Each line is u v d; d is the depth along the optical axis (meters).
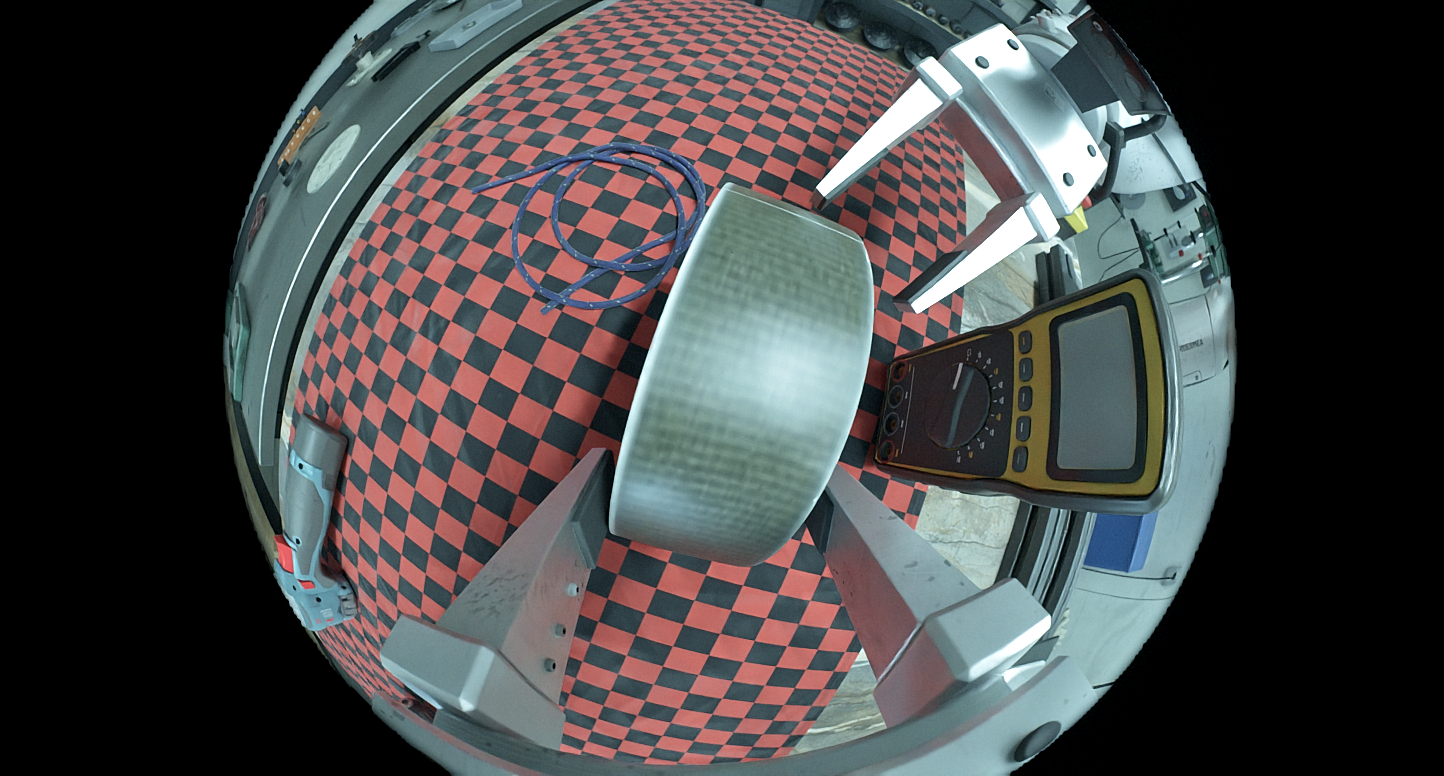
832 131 0.268
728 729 0.144
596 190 0.211
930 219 0.265
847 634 0.175
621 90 0.238
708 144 0.237
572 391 0.182
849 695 0.163
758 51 0.286
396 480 0.144
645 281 0.203
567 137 0.218
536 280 0.191
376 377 0.154
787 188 0.240
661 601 0.164
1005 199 0.107
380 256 0.169
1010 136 0.079
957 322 0.244
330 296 0.151
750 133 0.248
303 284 0.166
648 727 0.135
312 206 0.162
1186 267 0.378
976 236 0.103
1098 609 0.479
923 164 0.285
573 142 0.217
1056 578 0.193
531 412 0.174
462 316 0.177
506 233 0.193
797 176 0.245
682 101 0.245
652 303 0.201
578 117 0.224
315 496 0.089
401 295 0.169
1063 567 0.189
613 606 0.158
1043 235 0.085
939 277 0.100
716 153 0.236
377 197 0.176
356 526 0.124
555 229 0.195
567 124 0.221
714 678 0.155
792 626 0.172
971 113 0.085
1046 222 0.083
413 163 0.189
